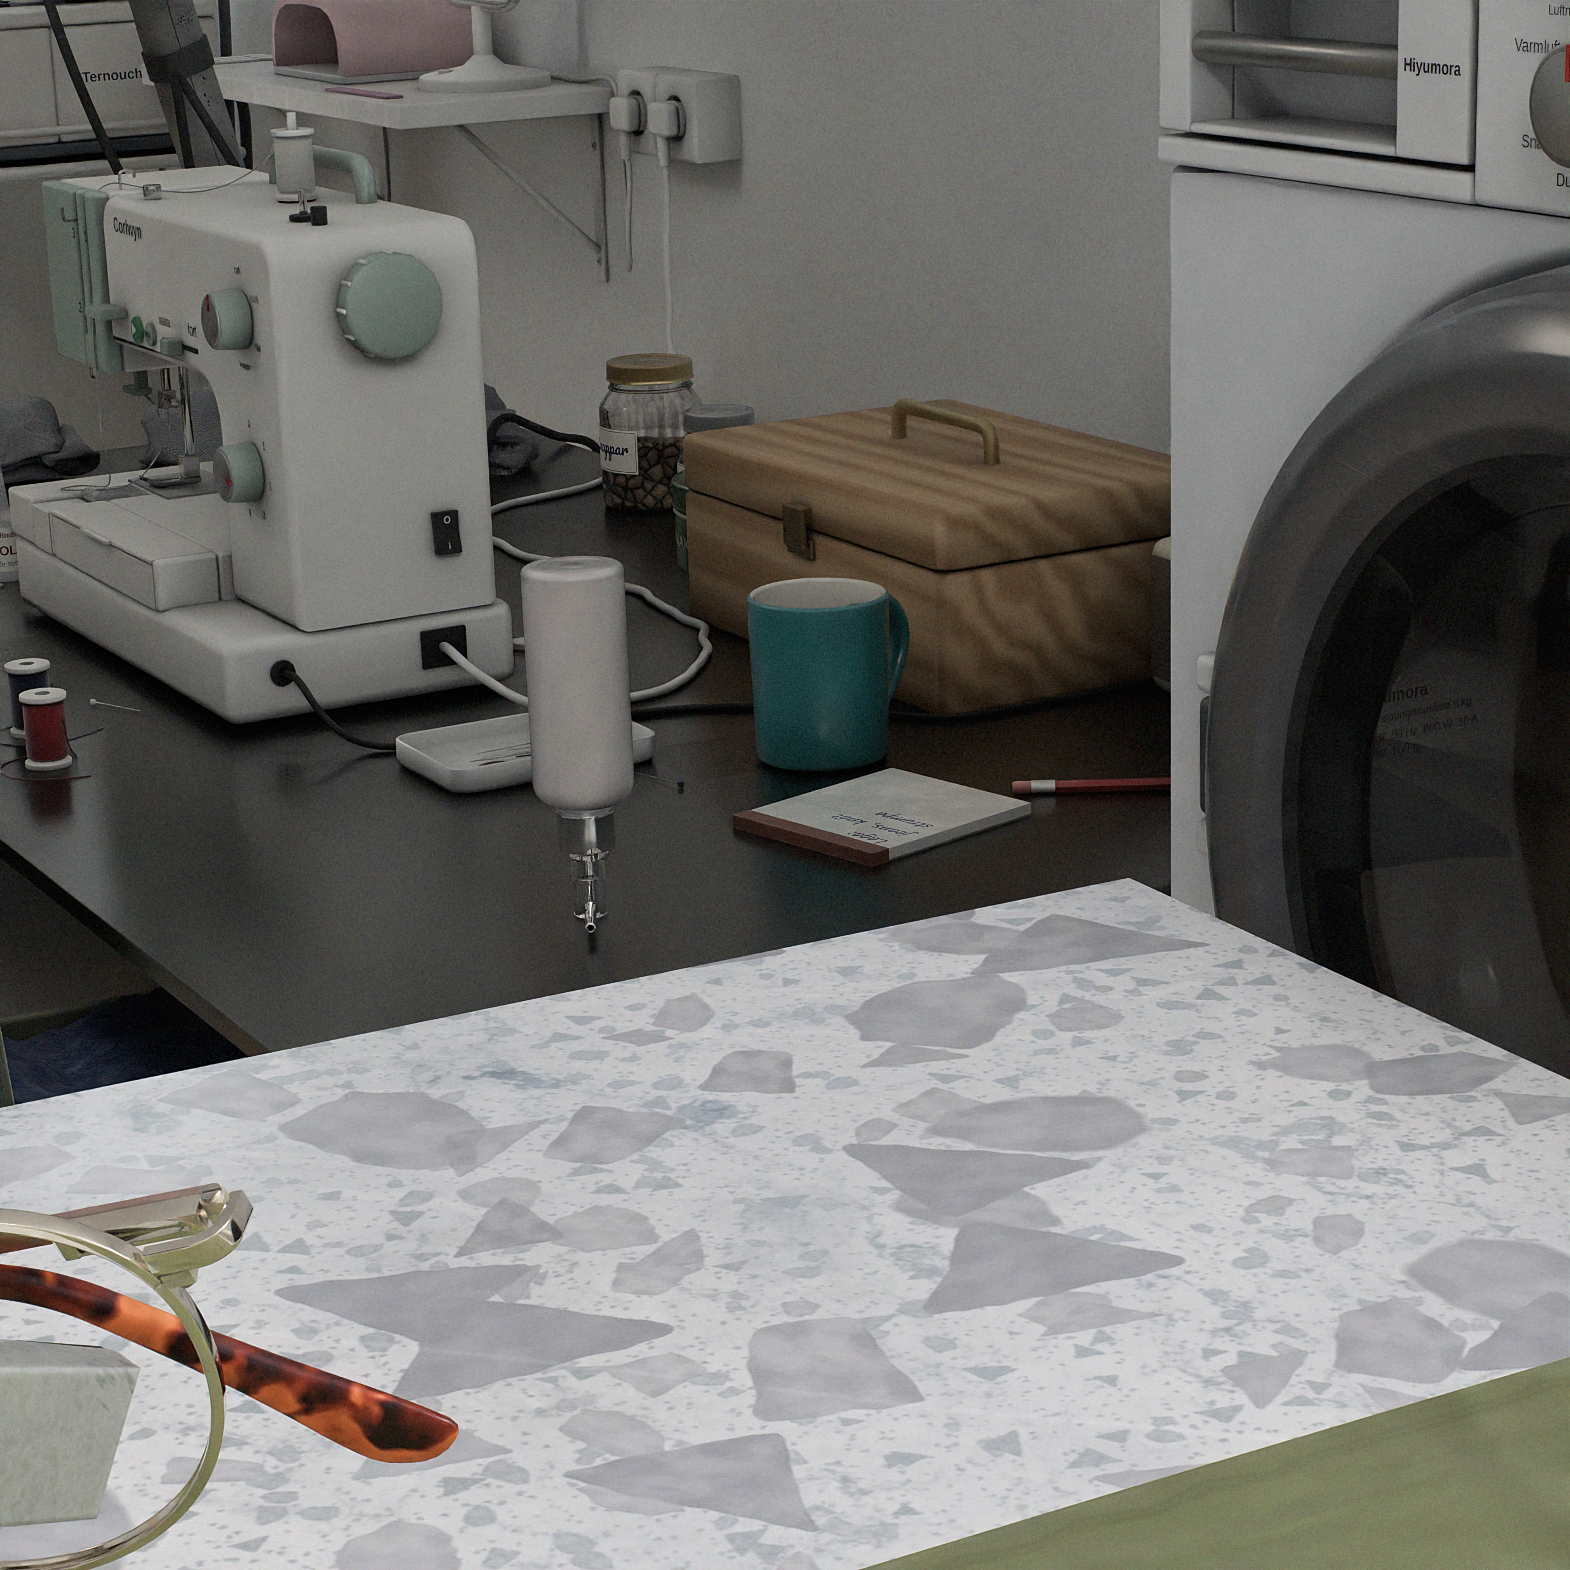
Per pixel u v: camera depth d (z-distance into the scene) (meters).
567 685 1.677
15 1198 0.983
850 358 2.997
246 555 2.139
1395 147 1.350
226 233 2.080
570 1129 1.020
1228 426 1.482
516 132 3.497
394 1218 0.961
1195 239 1.480
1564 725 1.617
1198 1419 0.830
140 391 2.373
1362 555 1.369
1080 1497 0.795
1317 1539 0.771
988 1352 0.868
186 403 2.365
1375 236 1.377
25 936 2.399
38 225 4.886
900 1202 0.960
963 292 2.823
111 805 1.945
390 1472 0.817
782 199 3.053
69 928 2.414
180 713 2.133
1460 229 1.332
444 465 2.106
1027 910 1.200
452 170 3.646
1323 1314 0.883
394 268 2.038
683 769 1.979
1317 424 1.372
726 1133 1.013
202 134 2.554
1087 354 2.683
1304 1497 0.790
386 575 2.104
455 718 2.102
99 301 2.289
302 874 1.812
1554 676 1.611
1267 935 1.452
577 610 1.667
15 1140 1.025
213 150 2.560
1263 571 1.406
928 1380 0.854
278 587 2.100
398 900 1.765
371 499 2.087
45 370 4.969
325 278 2.040
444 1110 1.037
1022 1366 0.860
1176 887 1.574
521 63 3.460
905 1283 0.909
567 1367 0.868
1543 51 1.267
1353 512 1.356
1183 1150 0.990
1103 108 2.611
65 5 3.756
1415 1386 0.843
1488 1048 1.060
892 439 2.250
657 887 1.772
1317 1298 0.893
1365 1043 1.067
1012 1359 0.864
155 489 2.358
